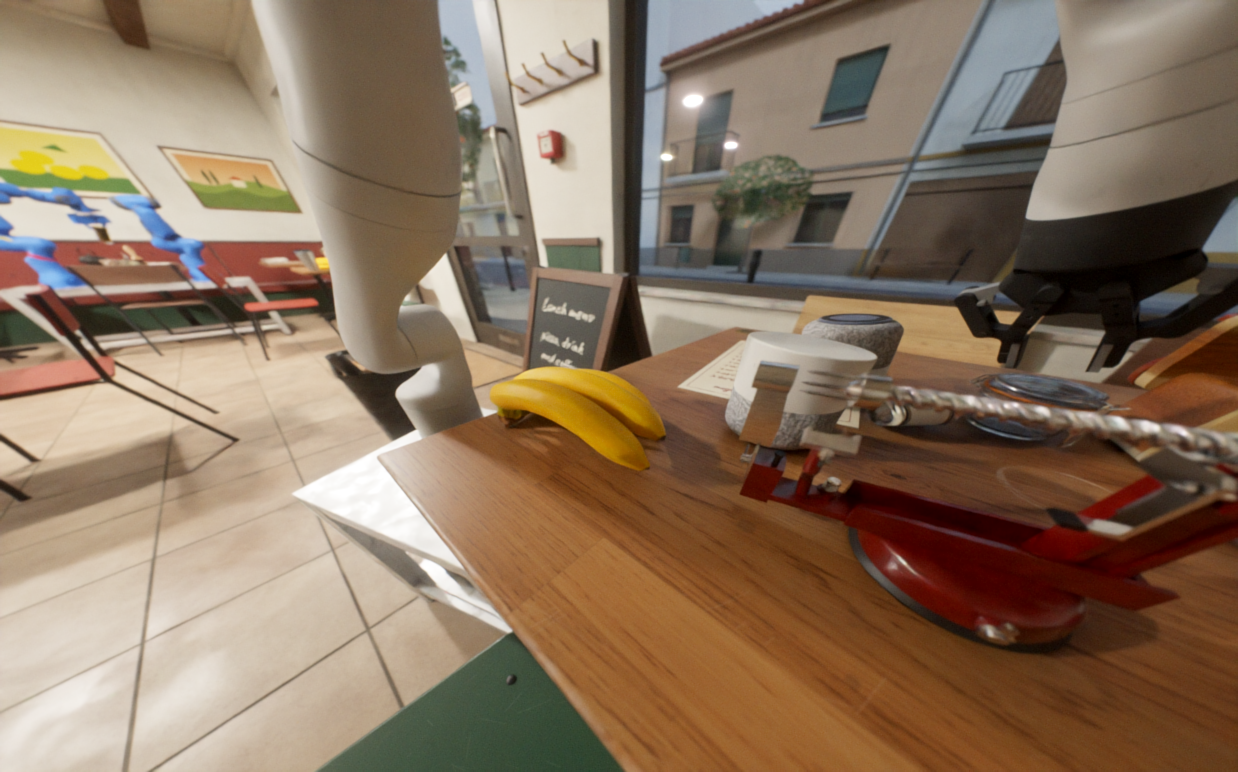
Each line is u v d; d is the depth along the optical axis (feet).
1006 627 0.458
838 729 0.417
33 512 3.346
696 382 1.456
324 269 7.789
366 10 0.441
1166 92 0.497
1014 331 0.895
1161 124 0.518
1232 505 0.348
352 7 0.437
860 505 0.647
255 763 1.734
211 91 9.705
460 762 0.919
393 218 0.697
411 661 2.159
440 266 8.113
